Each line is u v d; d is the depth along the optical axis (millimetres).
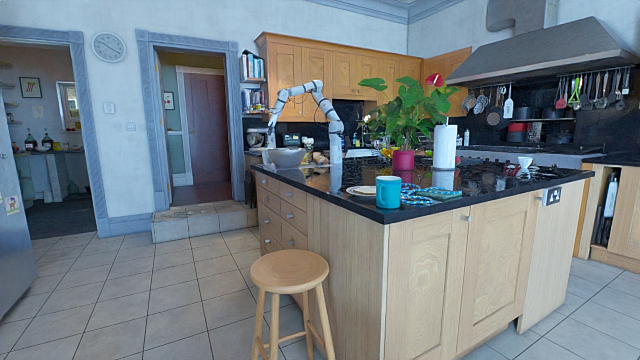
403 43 4733
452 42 4025
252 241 2934
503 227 1268
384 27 4493
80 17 2705
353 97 4003
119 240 2989
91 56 2794
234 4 3371
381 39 4500
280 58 3413
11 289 1696
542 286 1576
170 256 2591
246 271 2300
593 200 2293
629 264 2171
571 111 2989
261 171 1944
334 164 2098
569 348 1419
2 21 2443
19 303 1857
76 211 4139
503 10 3127
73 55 2709
